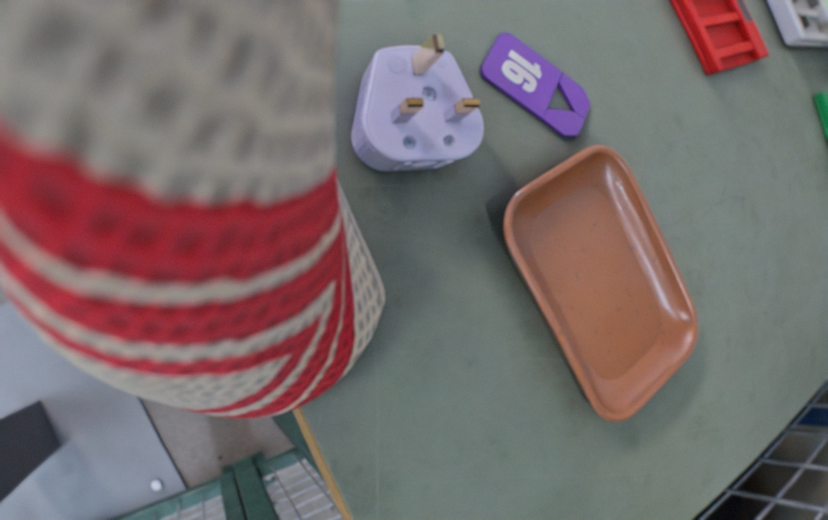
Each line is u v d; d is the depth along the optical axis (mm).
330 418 218
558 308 254
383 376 227
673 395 285
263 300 97
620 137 285
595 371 260
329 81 84
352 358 199
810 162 367
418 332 234
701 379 295
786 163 350
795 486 692
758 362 317
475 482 238
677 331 278
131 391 132
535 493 249
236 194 60
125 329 73
